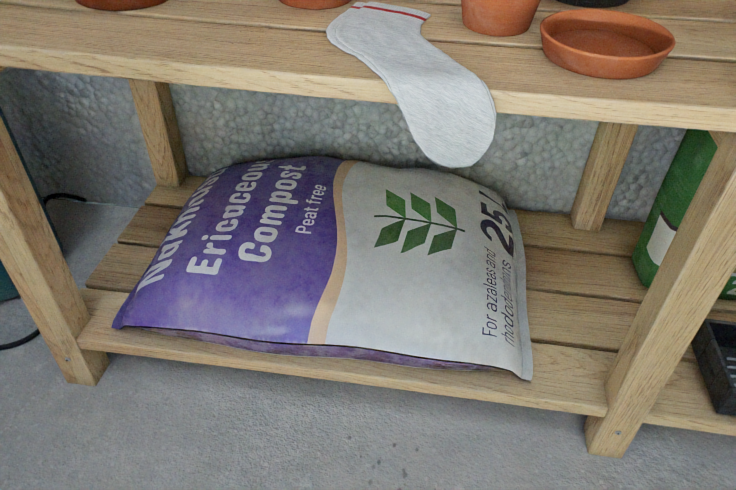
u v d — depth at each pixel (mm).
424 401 827
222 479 734
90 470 740
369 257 761
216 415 802
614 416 712
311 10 589
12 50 502
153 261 817
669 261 582
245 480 734
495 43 540
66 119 1031
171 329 785
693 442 792
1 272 906
